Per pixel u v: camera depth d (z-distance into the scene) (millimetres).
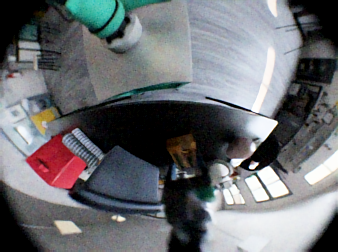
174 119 102
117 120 99
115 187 74
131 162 138
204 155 169
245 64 389
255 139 141
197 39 333
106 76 149
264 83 444
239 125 109
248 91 594
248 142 92
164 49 125
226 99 715
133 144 137
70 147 70
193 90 682
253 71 406
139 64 148
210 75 563
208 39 315
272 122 101
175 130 114
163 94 712
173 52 131
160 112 95
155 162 187
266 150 231
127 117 97
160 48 122
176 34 94
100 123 101
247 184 1598
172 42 111
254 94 598
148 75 173
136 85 189
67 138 64
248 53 287
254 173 1479
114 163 103
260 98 610
